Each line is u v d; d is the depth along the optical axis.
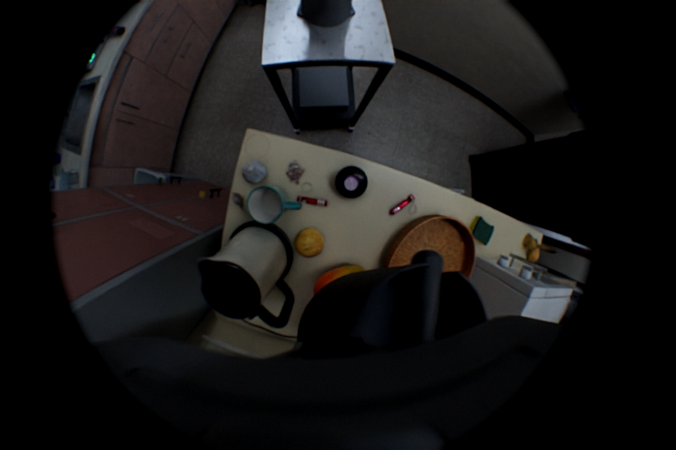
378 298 0.208
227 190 1.229
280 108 1.339
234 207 0.507
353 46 0.473
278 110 1.341
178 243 0.383
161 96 0.917
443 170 1.407
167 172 1.125
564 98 0.580
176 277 0.357
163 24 0.610
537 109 0.926
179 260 0.364
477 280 0.475
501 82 0.961
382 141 1.378
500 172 1.057
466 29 0.704
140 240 0.317
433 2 0.629
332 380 0.052
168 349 0.061
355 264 0.530
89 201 0.326
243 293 0.301
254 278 0.311
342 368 0.061
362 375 0.054
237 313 0.307
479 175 1.290
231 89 1.310
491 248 0.536
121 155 0.754
